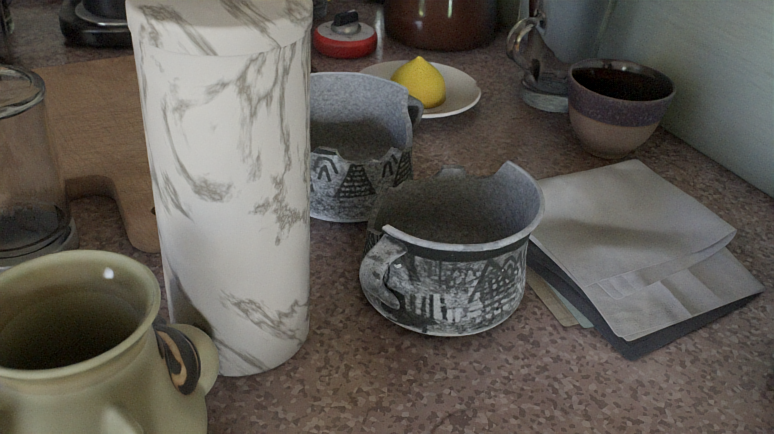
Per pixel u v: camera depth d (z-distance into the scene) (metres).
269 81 0.337
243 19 0.323
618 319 0.477
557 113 0.734
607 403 0.429
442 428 0.408
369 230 0.465
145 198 0.537
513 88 0.776
